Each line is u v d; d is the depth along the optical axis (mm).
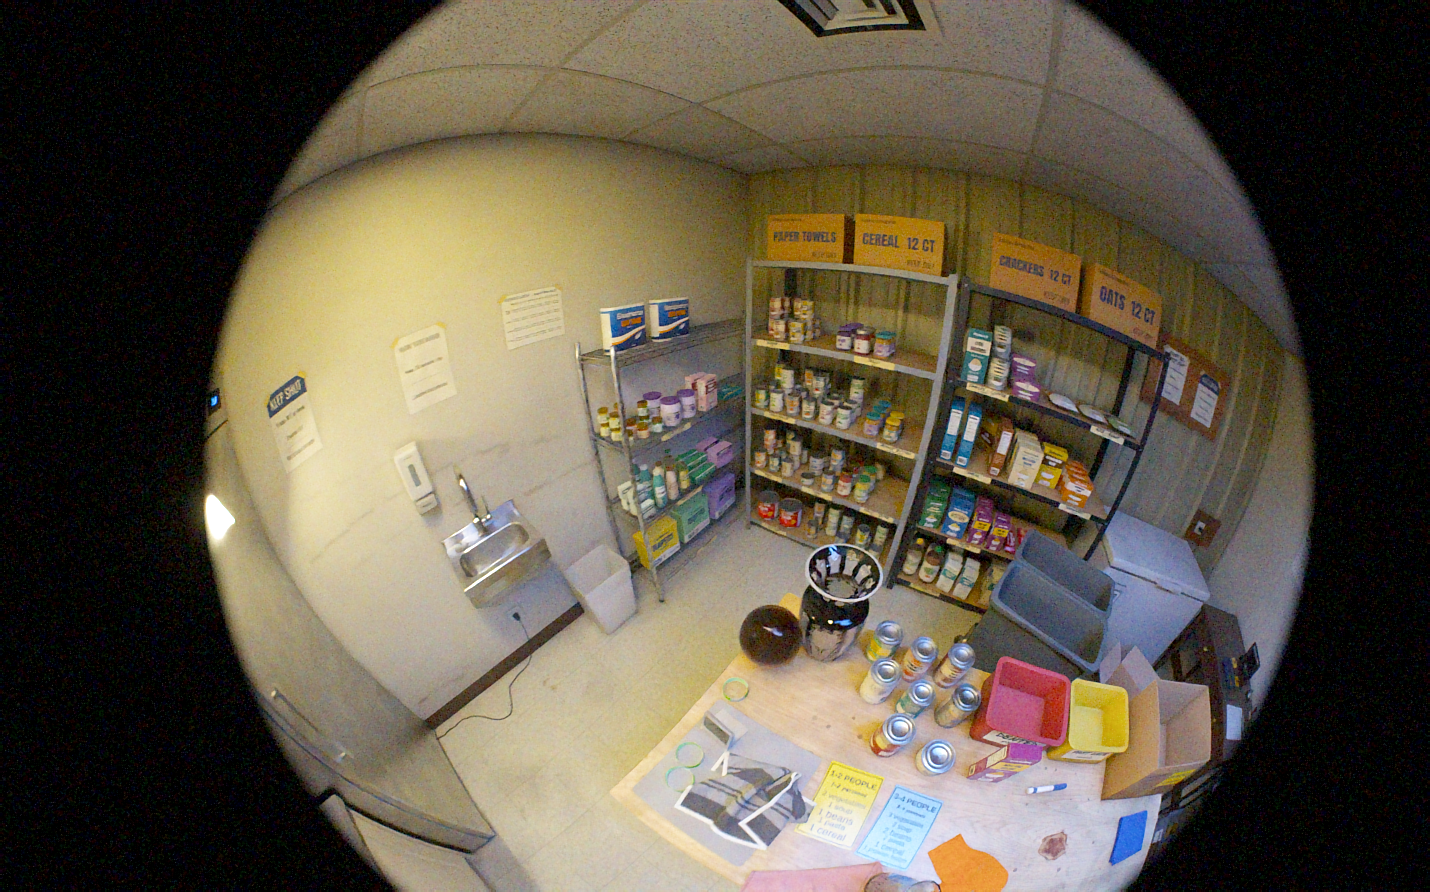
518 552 1081
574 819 787
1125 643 1014
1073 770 368
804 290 2025
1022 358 1301
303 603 333
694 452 2088
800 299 1864
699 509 2193
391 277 568
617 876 589
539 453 1370
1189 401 816
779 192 1807
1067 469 1270
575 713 1265
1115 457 1284
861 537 2042
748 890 303
